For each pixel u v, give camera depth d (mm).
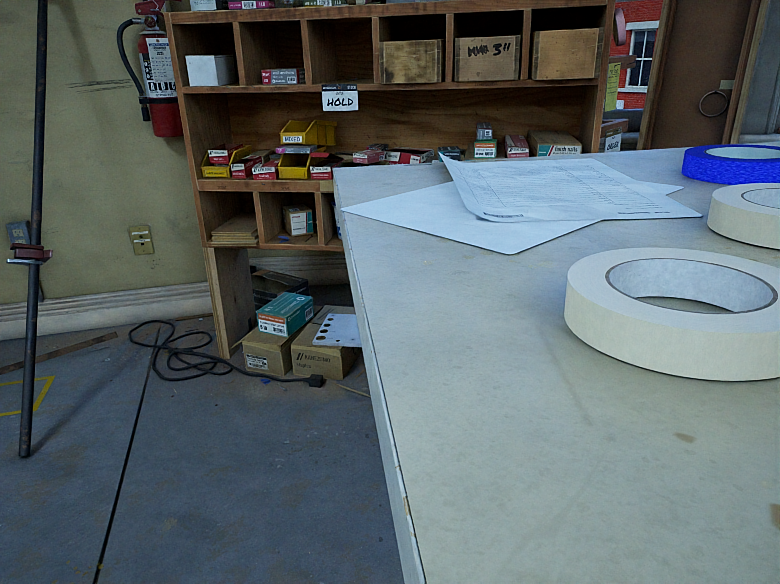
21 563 1294
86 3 2013
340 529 1343
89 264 2312
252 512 1402
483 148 1682
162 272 2391
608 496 206
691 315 280
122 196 2253
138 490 1488
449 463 224
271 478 1510
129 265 2350
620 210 545
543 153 1644
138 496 1468
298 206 2012
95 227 2269
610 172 705
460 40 1567
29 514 1429
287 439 1658
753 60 1947
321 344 1928
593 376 280
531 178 686
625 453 227
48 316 2321
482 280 398
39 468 1585
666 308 288
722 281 341
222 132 2029
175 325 2383
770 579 174
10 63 2022
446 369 289
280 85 1713
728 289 339
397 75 1624
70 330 2360
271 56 1914
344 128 2023
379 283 399
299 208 1981
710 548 185
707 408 253
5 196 2159
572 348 306
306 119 2034
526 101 1888
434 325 336
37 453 1644
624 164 751
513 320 339
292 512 1397
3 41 1996
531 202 582
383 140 2014
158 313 2422
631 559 181
